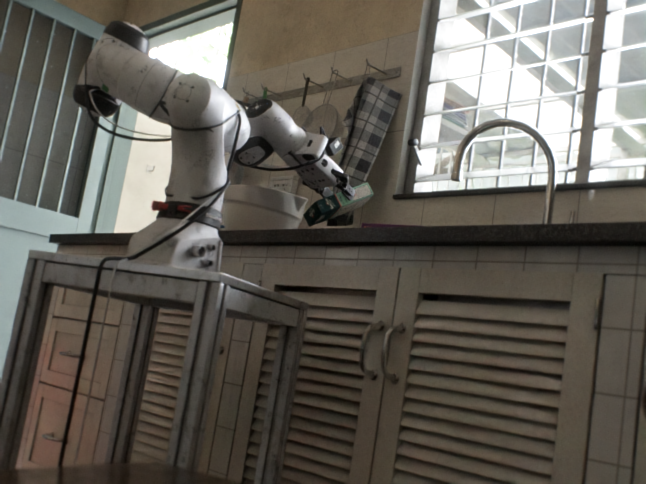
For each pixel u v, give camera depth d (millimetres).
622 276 1246
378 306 1599
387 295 1588
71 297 2575
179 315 2120
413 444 1477
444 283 1493
